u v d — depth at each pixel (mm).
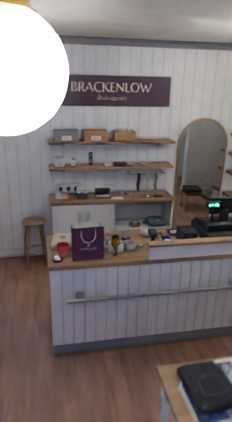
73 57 4141
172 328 3310
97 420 2577
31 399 2732
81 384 2877
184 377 1935
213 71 4498
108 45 4165
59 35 3979
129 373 2996
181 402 1830
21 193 4600
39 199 4673
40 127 4351
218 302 3301
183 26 3103
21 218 4720
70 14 2650
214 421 1731
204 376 1945
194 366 2009
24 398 2739
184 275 3120
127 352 3225
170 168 4859
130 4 2244
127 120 4518
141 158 4732
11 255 4865
